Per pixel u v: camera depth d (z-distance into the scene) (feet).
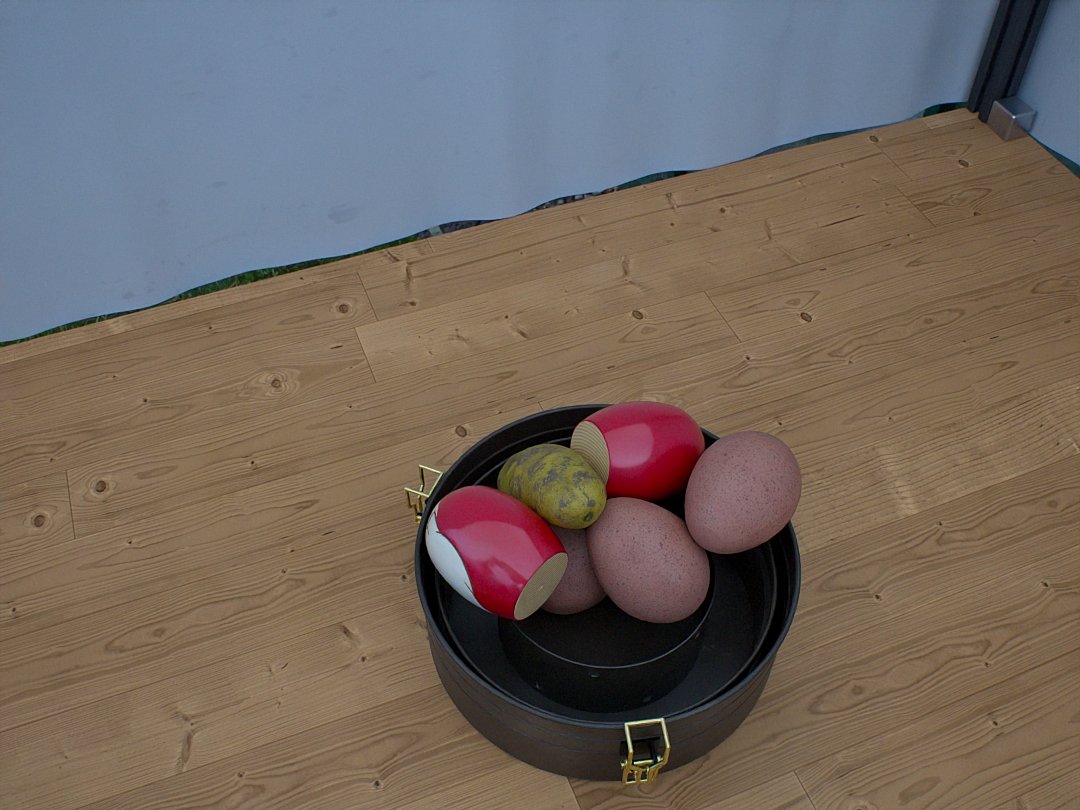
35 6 2.090
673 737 1.780
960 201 2.998
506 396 2.508
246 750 1.935
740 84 2.917
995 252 2.853
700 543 1.859
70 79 2.224
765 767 1.915
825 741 1.947
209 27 2.280
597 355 2.596
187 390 2.521
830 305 2.713
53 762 1.915
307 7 2.314
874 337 2.638
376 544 2.234
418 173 2.768
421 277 2.782
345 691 2.014
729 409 2.481
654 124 2.945
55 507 2.295
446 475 2.041
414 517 2.103
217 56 2.334
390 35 2.455
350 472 2.360
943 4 3.001
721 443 1.900
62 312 2.644
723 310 2.700
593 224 2.924
